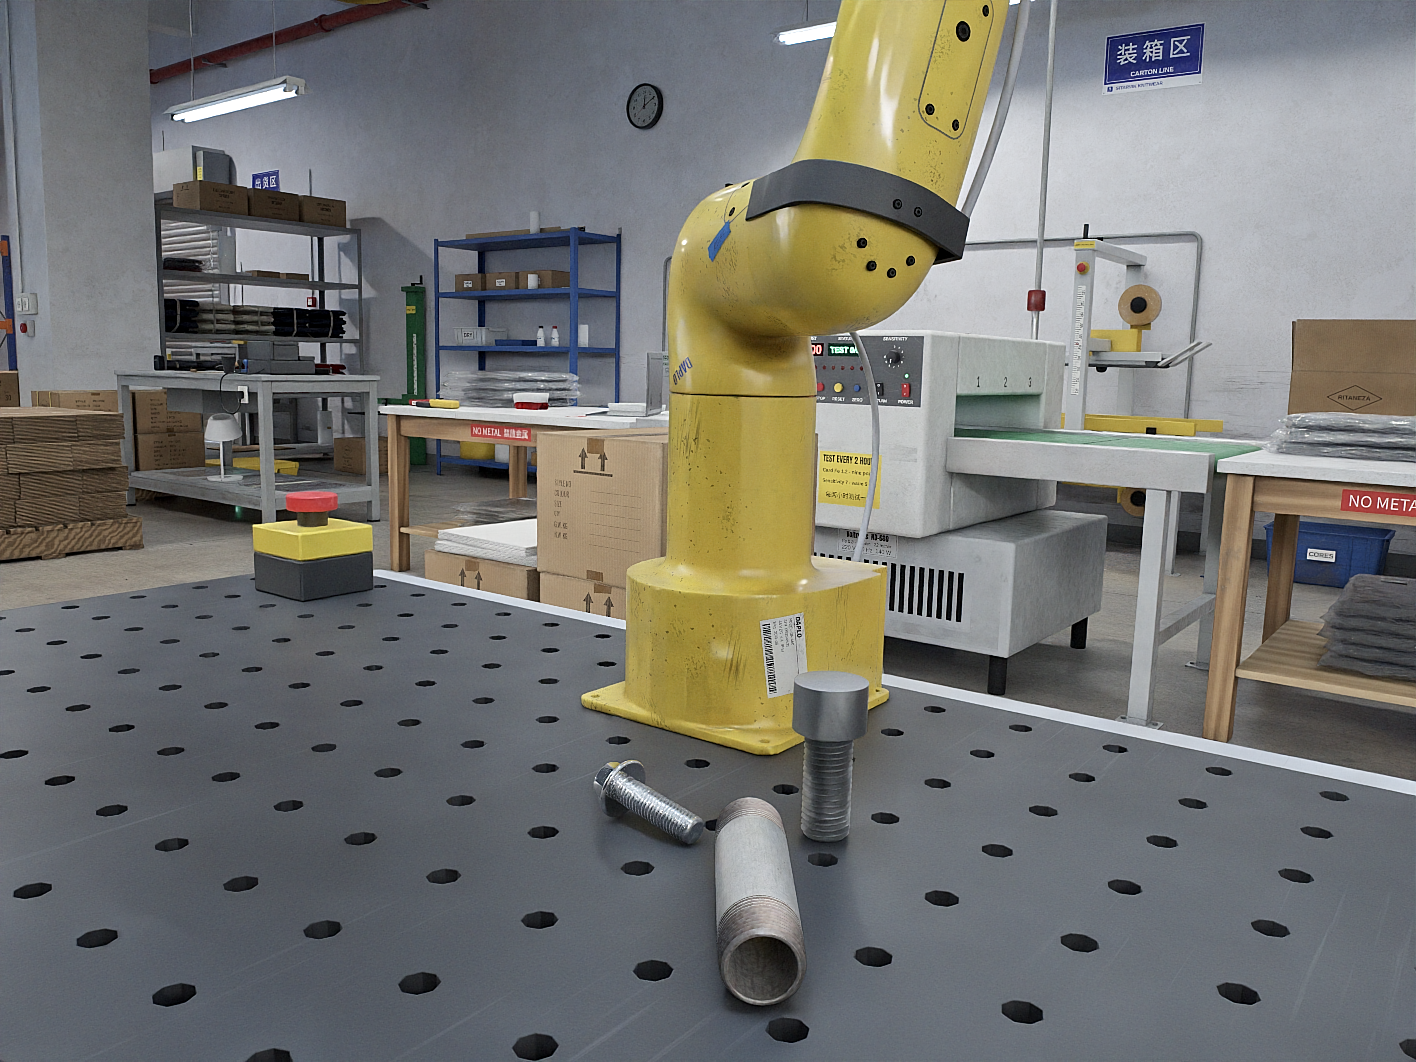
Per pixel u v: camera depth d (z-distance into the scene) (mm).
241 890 400
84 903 375
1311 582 4816
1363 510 2477
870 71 454
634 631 588
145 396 6733
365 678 652
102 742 532
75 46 7179
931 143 464
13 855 409
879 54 454
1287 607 3198
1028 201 6003
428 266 9096
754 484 563
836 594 576
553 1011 321
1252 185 5318
